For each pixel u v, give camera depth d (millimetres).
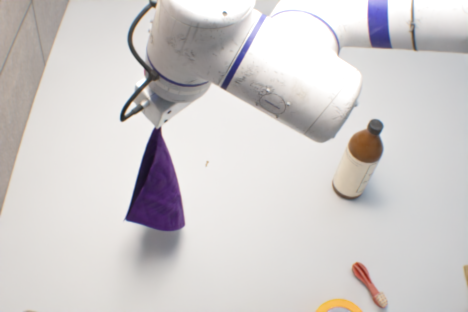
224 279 1092
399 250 1165
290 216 1198
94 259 1091
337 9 631
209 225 1166
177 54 580
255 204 1209
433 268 1142
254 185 1240
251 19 563
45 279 1051
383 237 1182
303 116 579
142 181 992
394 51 1584
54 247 1098
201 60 574
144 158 927
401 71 1530
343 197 1231
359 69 1515
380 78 1501
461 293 1106
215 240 1145
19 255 1077
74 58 1445
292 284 1097
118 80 1405
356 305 1045
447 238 1193
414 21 595
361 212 1219
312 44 582
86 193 1187
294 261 1130
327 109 569
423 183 1285
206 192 1217
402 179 1287
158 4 554
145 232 1142
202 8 517
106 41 1496
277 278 1103
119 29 1531
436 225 1213
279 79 564
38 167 1217
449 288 1113
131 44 614
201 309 1047
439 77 1534
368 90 1466
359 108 1420
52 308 1015
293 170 1276
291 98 571
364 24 626
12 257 1072
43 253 1086
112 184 1208
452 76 1545
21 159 1226
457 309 1082
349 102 568
